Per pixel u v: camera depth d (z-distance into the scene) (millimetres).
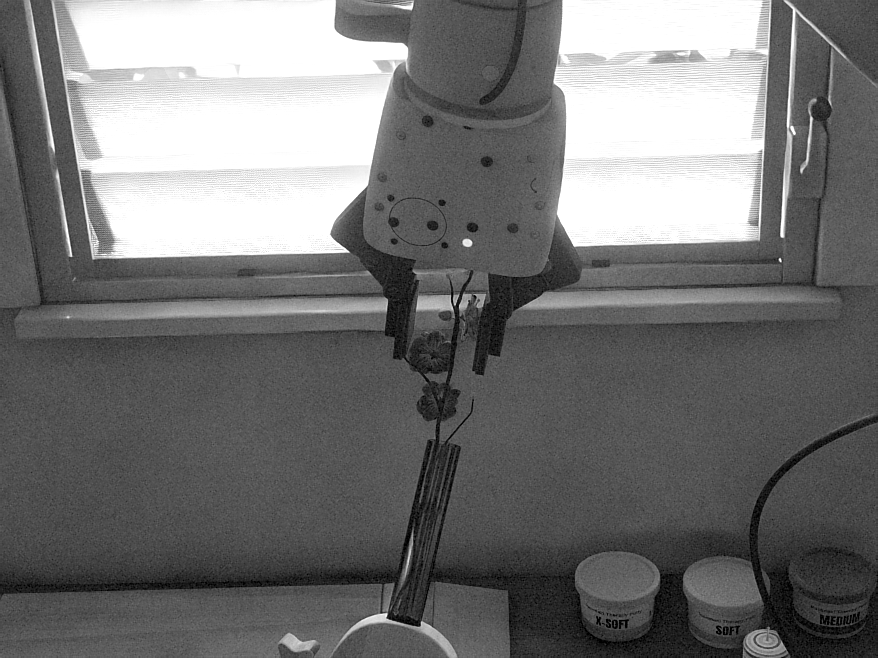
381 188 809
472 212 805
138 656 1416
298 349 1443
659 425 1466
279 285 1419
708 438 1471
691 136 1354
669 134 1354
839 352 1426
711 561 1449
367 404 1466
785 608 1465
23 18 1315
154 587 1539
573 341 1430
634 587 1421
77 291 1428
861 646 1410
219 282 1419
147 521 1534
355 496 1513
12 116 1355
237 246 1416
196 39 1402
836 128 1318
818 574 1425
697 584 1420
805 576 1423
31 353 1454
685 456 1480
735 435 1468
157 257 1419
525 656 1418
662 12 1370
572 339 1429
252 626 1448
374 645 883
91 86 1390
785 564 1531
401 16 786
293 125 1362
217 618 1461
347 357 1445
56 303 1431
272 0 1313
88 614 1476
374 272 857
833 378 1438
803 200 1365
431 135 782
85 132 1439
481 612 1465
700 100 1339
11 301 1417
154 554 1551
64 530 1542
